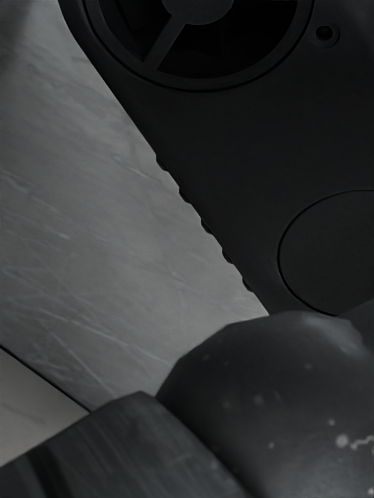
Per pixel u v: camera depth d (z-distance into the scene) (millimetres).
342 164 173
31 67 187
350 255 184
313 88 164
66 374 234
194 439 66
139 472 64
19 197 204
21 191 203
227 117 168
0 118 193
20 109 192
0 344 229
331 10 156
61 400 234
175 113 168
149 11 166
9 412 220
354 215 179
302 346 69
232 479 64
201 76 165
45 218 207
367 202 177
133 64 164
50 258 213
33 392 228
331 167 173
